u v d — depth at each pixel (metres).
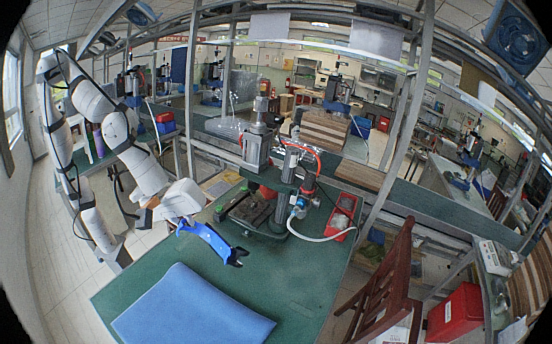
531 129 2.053
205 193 1.673
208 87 8.579
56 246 0.803
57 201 1.217
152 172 0.366
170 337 0.304
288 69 6.554
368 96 5.692
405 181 1.209
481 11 0.586
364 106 5.900
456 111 4.213
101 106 0.271
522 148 2.689
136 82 1.118
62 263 0.725
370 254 1.216
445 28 0.440
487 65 0.705
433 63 4.056
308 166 1.196
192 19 1.000
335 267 0.597
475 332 0.523
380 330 0.355
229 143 1.347
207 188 1.726
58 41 1.612
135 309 0.333
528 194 2.712
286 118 4.807
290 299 0.484
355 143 1.710
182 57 6.809
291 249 0.653
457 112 4.203
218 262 0.562
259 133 0.565
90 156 0.847
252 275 0.543
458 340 0.560
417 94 0.661
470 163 1.159
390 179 0.881
